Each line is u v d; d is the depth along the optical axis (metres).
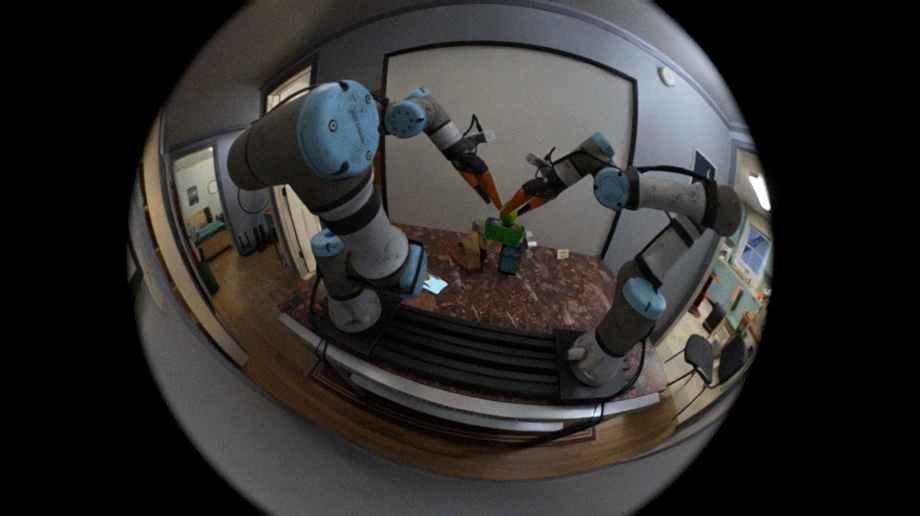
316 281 0.290
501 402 0.281
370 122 0.114
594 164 0.281
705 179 0.074
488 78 0.553
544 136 0.619
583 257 0.778
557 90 0.499
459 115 0.668
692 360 0.383
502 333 0.394
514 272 0.630
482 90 0.588
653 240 0.225
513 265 0.618
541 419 0.244
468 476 0.495
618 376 0.240
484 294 0.556
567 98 0.503
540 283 0.607
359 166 0.117
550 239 0.824
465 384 0.294
